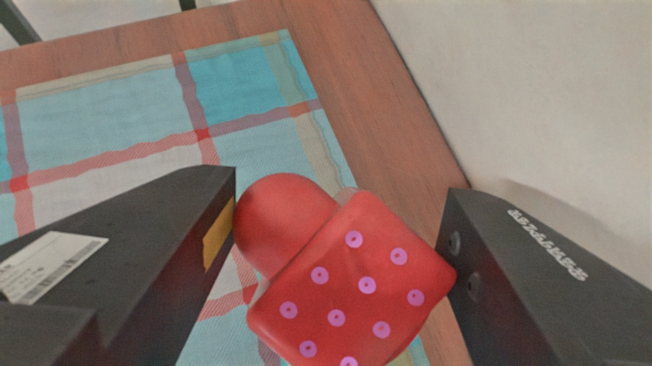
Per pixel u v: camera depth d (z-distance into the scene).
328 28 0.244
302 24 0.243
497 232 0.092
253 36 0.235
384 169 0.212
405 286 0.097
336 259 0.096
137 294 0.061
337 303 0.096
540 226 0.097
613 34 0.122
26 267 0.065
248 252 0.108
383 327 0.097
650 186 0.125
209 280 0.099
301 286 0.096
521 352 0.067
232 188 0.115
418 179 0.212
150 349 0.066
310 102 0.222
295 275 0.096
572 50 0.137
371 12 0.253
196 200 0.094
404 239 0.097
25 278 0.062
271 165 0.205
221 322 0.174
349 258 0.096
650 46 0.113
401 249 0.096
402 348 0.104
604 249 0.149
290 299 0.096
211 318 0.174
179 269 0.077
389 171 0.212
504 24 0.162
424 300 0.097
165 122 0.208
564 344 0.059
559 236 0.093
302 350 0.096
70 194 0.188
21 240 0.073
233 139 0.208
